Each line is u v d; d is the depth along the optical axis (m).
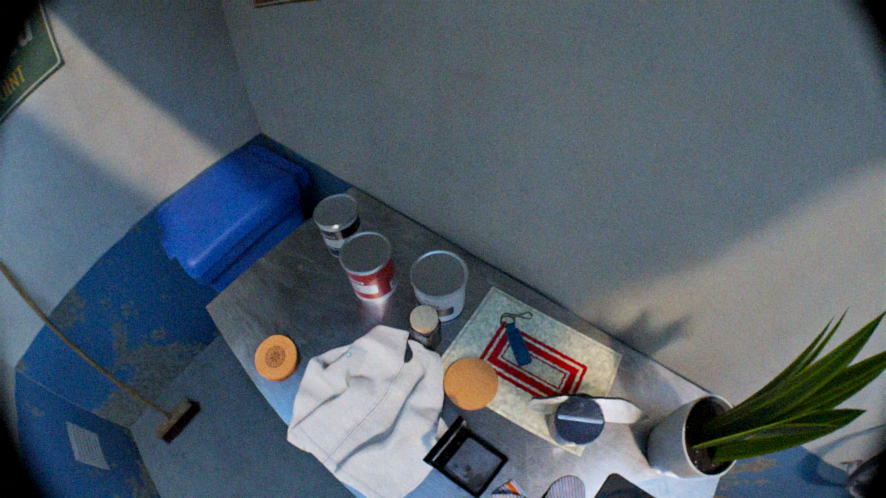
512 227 0.624
